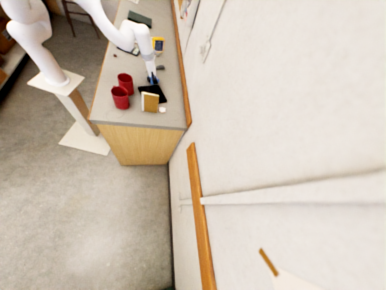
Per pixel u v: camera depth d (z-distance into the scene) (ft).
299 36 0.759
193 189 2.169
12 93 4.398
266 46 0.971
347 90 0.571
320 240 0.644
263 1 1.008
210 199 1.610
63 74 2.677
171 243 3.978
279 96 0.865
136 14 3.786
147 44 2.060
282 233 0.822
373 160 0.501
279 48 0.874
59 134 4.352
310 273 0.679
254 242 1.028
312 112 0.690
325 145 0.636
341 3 0.596
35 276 2.948
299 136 0.745
